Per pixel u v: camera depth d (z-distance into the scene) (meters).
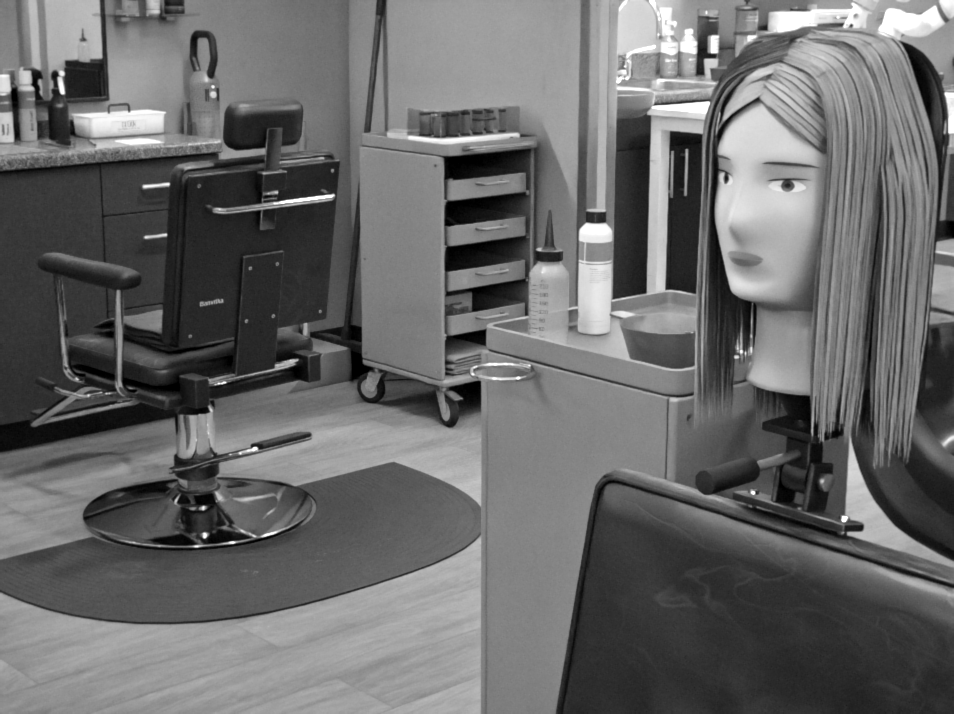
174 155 4.835
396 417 5.106
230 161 3.752
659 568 1.557
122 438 4.876
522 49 5.065
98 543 3.978
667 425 2.159
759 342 1.435
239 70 5.426
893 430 1.388
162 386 3.932
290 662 3.320
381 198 5.034
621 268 5.957
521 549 2.413
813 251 1.345
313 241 3.968
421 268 4.942
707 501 1.534
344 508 4.237
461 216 5.296
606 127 4.959
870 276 1.349
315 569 3.811
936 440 1.721
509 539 2.429
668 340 2.201
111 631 3.471
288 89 5.568
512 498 2.410
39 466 4.604
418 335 5.002
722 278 1.499
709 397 1.465
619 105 5.169
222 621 3.525
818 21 6.887
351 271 5.624
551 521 2.354
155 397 3.859
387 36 5.538
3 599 3.644
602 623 1.606
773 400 1.549
